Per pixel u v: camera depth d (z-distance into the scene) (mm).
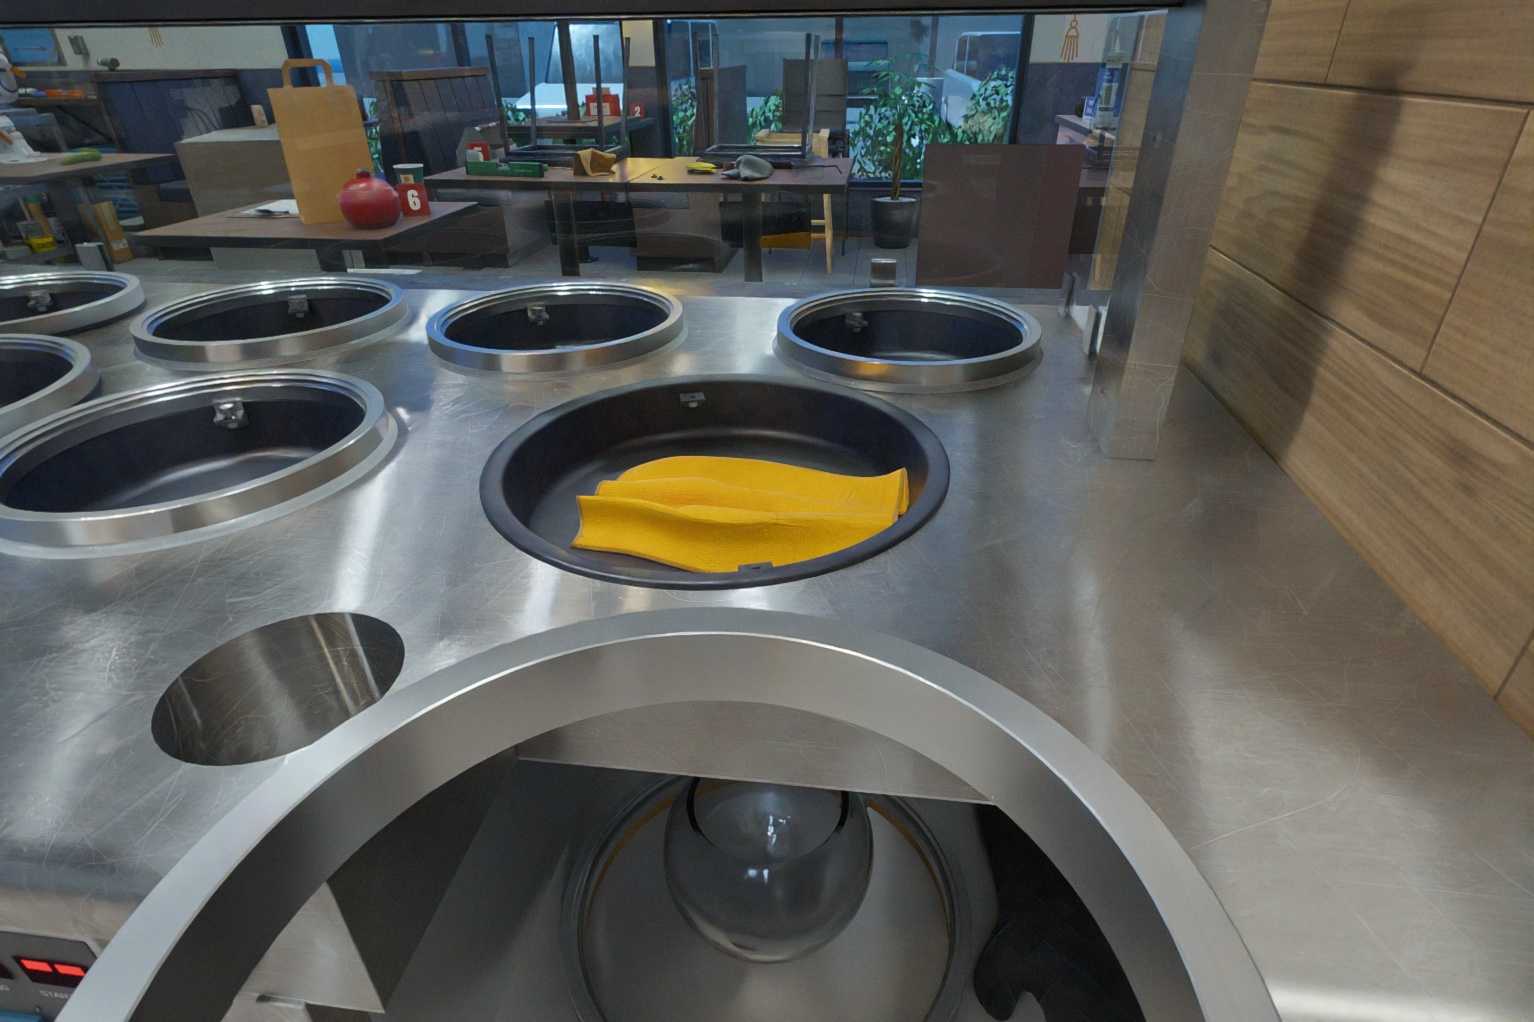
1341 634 472
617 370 868
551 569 538
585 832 880
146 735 410
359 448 660
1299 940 311
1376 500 543
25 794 378
